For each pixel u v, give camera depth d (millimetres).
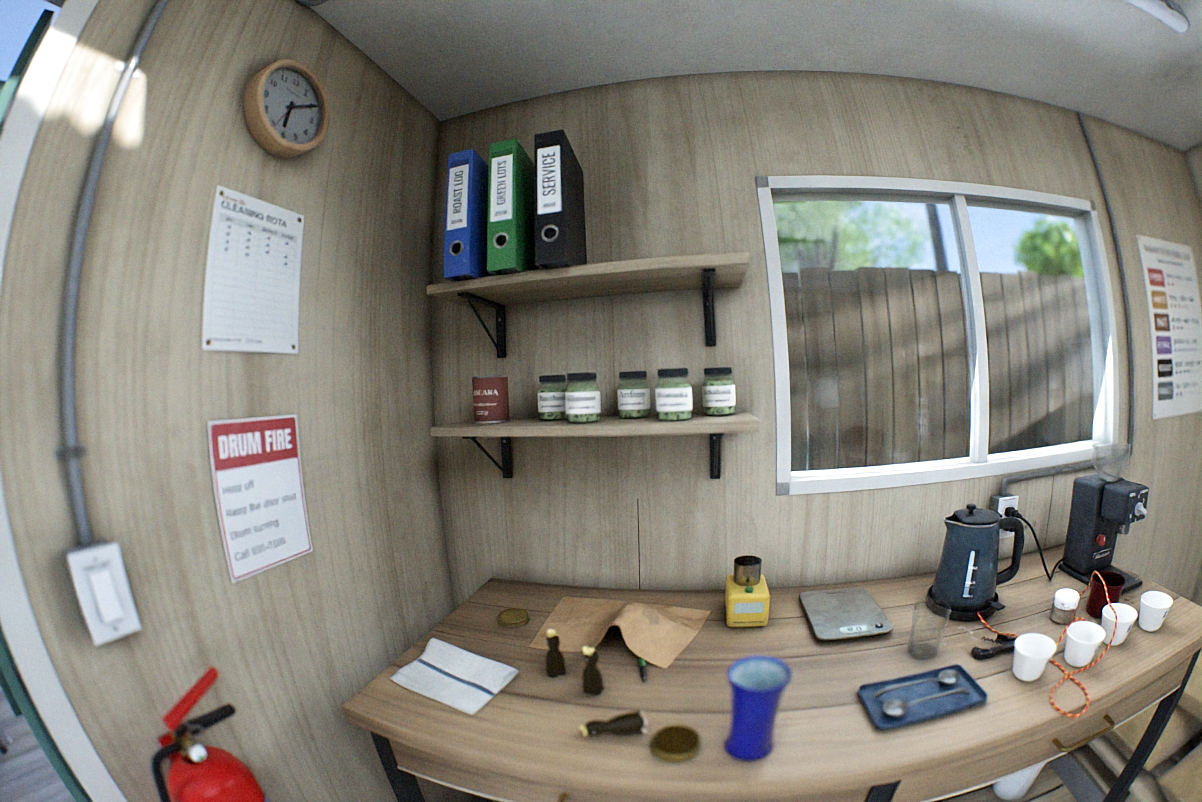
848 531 970
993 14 548
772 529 1015
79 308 317
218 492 538
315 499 758
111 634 277
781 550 1009
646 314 1084
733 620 837
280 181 666
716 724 547
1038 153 805
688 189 1058
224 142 523
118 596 306
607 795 482
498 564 1175
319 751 593
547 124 1142
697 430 828
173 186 444
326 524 778
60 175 252
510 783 517
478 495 1186
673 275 903
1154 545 664
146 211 405
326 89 740
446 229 905
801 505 999
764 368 1022
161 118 391
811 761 425
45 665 178
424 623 1052
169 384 468
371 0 663
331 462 814
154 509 420
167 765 287
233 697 462
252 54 527
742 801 438
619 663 750
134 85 324
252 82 535
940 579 734
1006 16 533
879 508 952
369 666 813
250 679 509
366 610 847
